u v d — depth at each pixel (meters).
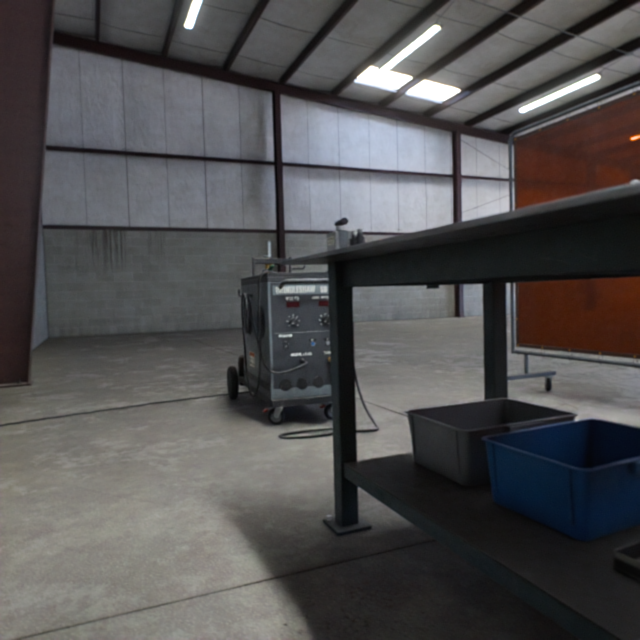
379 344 8.080
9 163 4.967
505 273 1.023
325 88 14.359
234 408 3.673
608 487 1.130
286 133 14.131
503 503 1.312
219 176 13.486
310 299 3.118
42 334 10.681
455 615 1.245
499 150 16.840
